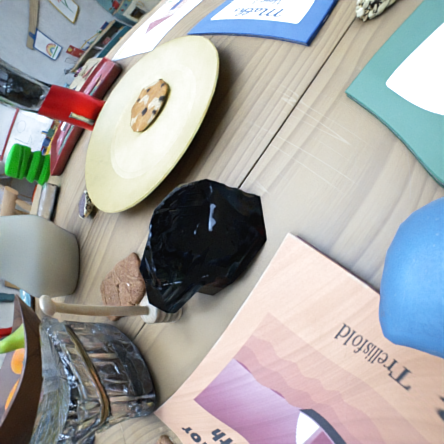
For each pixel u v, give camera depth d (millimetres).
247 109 188
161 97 239
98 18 2432
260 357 130
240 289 163
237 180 181
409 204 107
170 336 190
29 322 298
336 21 145
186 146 185
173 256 149
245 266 156
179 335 185
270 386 121
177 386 176
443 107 91
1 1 2042
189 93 225
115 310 149
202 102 195
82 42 2538
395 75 108
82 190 341
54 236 278
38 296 254
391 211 115
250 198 164
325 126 148
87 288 284
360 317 103
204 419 137
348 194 133
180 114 225
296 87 165
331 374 101
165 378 185
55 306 114
